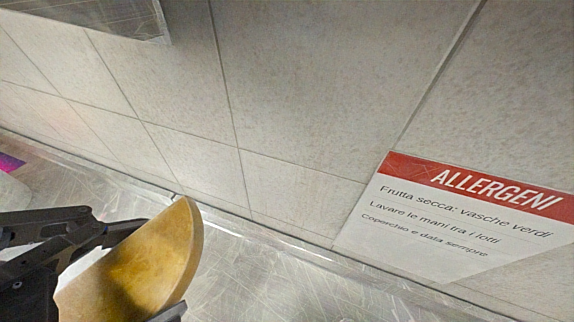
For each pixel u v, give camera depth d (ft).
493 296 1.066
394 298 1.314
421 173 0.660
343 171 0.809
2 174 1.594
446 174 0.630
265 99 0.697
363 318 1.232
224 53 0.630
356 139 0.679
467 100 0.486
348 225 1.051
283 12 0.494
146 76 0.830
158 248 0.509
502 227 0.698
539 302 0.957
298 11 0.482
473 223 0.732
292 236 1.470
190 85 0.777
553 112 0.444
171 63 0.734
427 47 0.443
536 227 0.648
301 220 1.241
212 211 1.527
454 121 0.530
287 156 0.866
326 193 0.953
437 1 0.389
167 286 0.464
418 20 0.418
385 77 0.515
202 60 0.677
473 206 0.679
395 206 0.818
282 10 0.492
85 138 1.573
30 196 1.750
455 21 0.400
